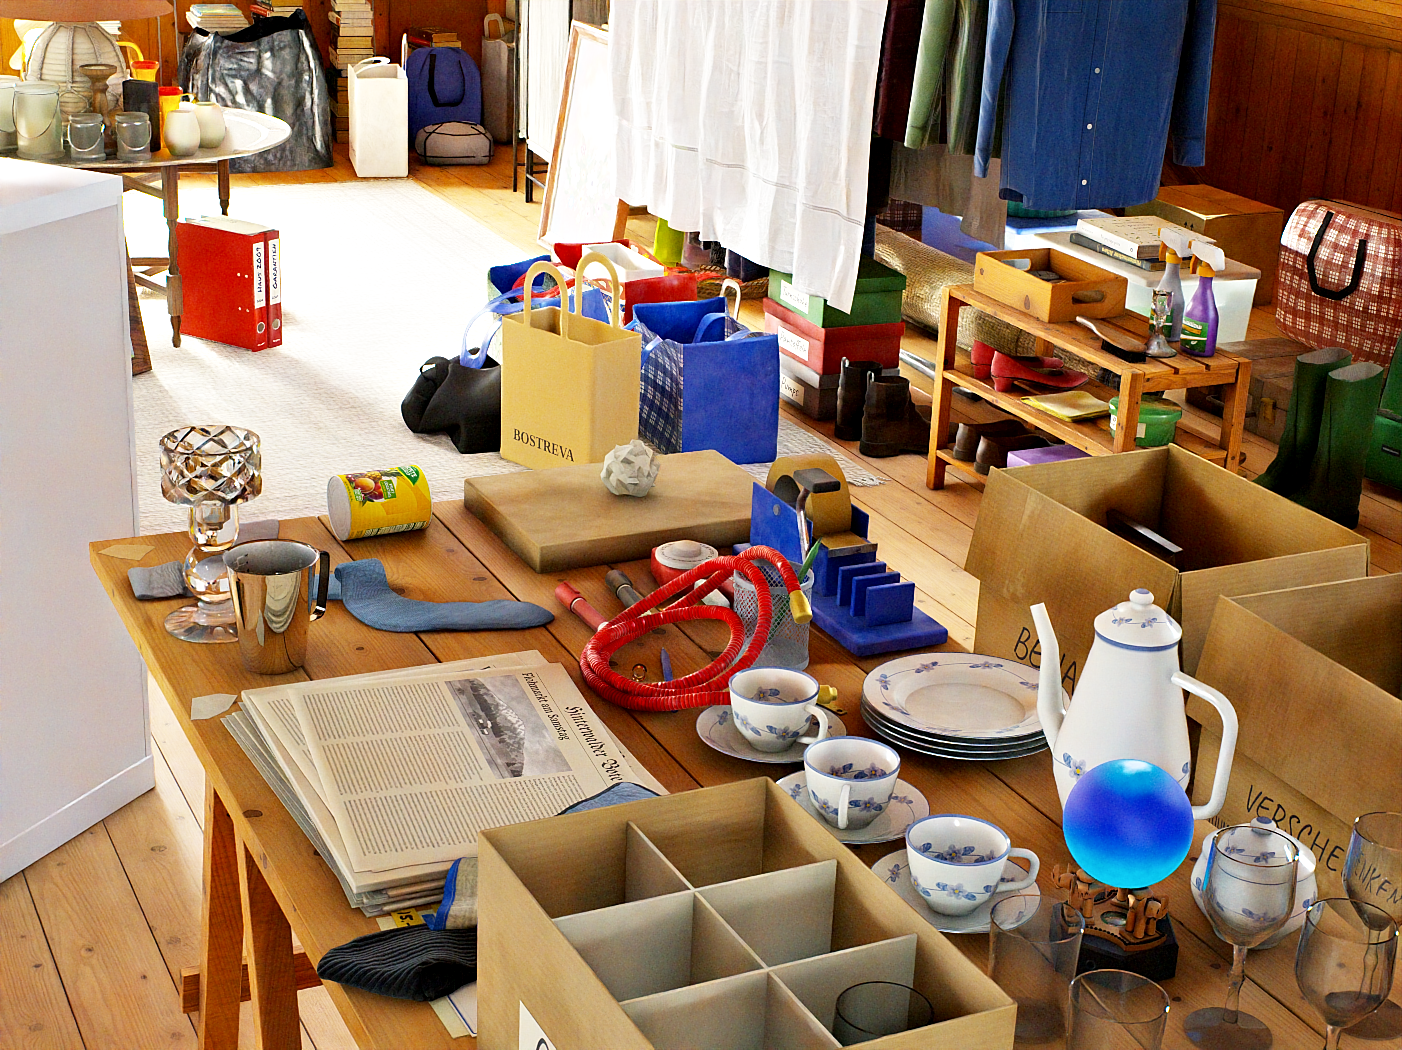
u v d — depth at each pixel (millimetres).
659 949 1479
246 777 1977
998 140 4726
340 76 8586
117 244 3224
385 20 9156
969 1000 1388
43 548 3201
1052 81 4500
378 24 9149
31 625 3209
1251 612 2482
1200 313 4436
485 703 2076
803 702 2024
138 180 5866
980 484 5129
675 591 2289
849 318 5472
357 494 2502
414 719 2037
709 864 1614
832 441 5388
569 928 1439
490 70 8666
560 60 7274
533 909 1432
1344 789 2330
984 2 4601
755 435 5167
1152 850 1659
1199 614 2620
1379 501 5134
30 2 5504
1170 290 4531
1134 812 1658
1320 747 2366
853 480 5108
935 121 4699
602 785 1929
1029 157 4458
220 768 1991
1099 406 4720
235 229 5821
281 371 5728
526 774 1943
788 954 1531
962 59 4546
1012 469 2944
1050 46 4470
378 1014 1632
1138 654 1839
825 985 1413
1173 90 4620
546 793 1911
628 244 5779
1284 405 5461
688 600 2319
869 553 2380
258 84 8010
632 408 4987
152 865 3327
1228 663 2506
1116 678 1849
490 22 9209
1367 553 2730
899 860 1849
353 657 2231
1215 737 2566
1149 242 6035
